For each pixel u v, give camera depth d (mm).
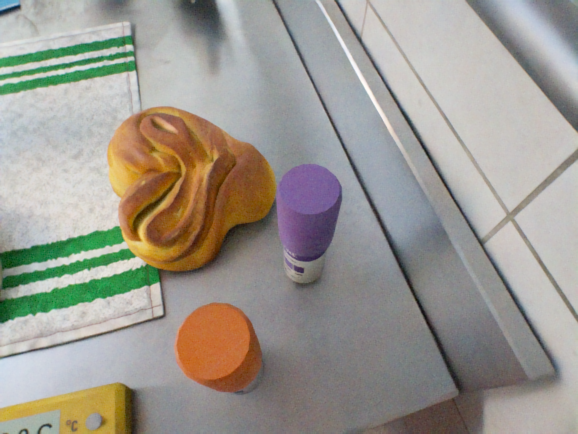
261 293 316
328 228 231
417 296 316
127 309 305
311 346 297
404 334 301
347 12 343
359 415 275
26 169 367
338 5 357
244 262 328
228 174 320
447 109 242
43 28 467
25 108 402
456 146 243
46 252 327
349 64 319
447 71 232
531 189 194
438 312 287
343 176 369
